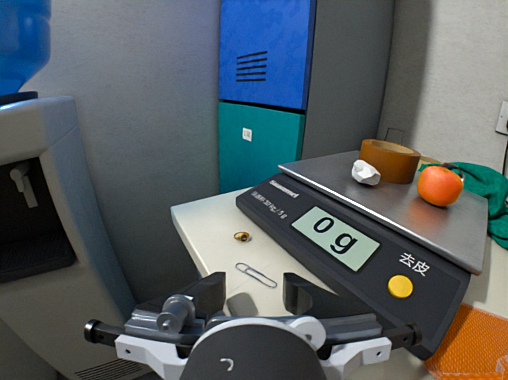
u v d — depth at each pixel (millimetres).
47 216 369
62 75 444
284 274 170
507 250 223
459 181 212
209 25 637
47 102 264
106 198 656
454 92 464
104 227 635
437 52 468
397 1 504
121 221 717
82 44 443
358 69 513
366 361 77
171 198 812
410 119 597
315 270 197
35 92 308
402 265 169
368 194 260
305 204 266
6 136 213
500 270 189
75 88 481
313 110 469
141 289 872
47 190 355
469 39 380
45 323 331
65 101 376
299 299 141
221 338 63
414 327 85
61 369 381
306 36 384
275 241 257
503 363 73
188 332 86
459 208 233
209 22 632
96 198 634
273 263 222
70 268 349
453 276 144
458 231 184
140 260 821
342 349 80
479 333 122
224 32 635
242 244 248
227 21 606
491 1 286
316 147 524
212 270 207
